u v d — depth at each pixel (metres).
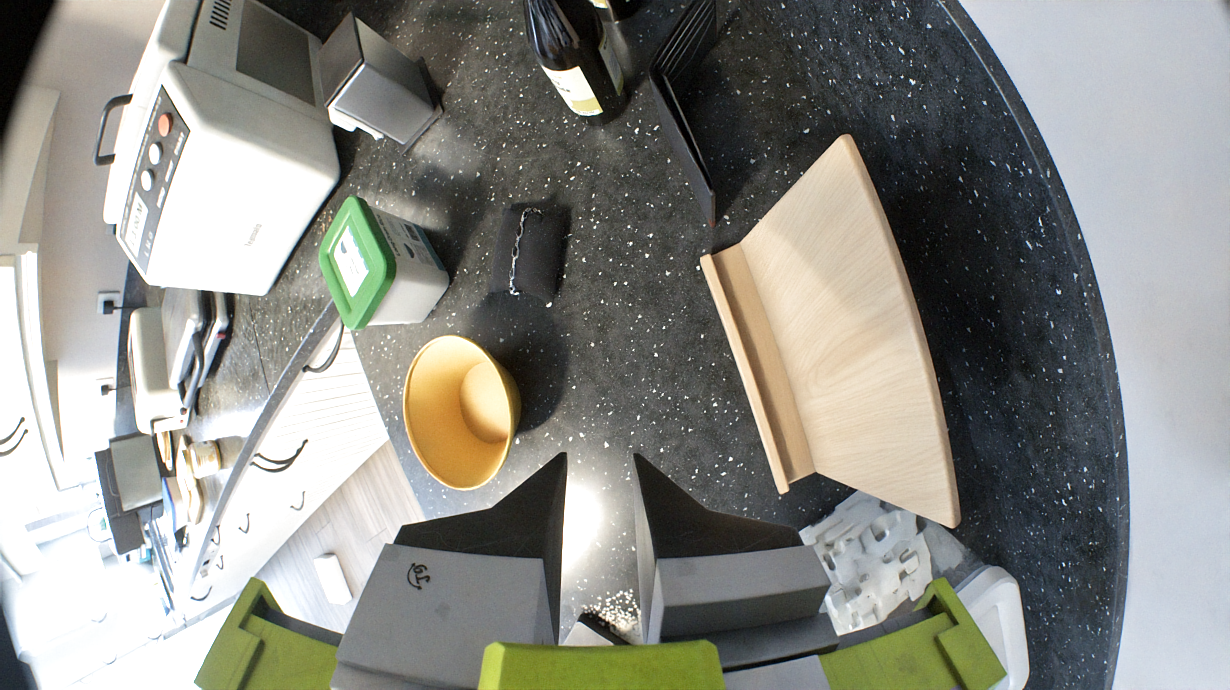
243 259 0.363
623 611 0.392
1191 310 0.053
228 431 0.544
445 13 0.380
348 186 0.423
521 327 0.387
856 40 0.209
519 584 0.069
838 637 0.076
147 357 0.425
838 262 0.207
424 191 0.399
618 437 0.378
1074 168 0.105
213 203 0.263
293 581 1.850
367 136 0.413
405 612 0.058
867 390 0.220
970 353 0.266
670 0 0.332
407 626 0.056
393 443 0.432
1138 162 0.063
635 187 0.356
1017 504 0.250
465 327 0.400
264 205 0.334
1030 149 0.121
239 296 0.501
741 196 0.340
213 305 0.465
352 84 0.274
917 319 0.165
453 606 0.062
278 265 0.428
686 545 0.085
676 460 0.369
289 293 0.462
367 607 0.057
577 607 0.402
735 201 0.341
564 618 0.406
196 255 0.285
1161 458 0.084
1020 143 0.126
